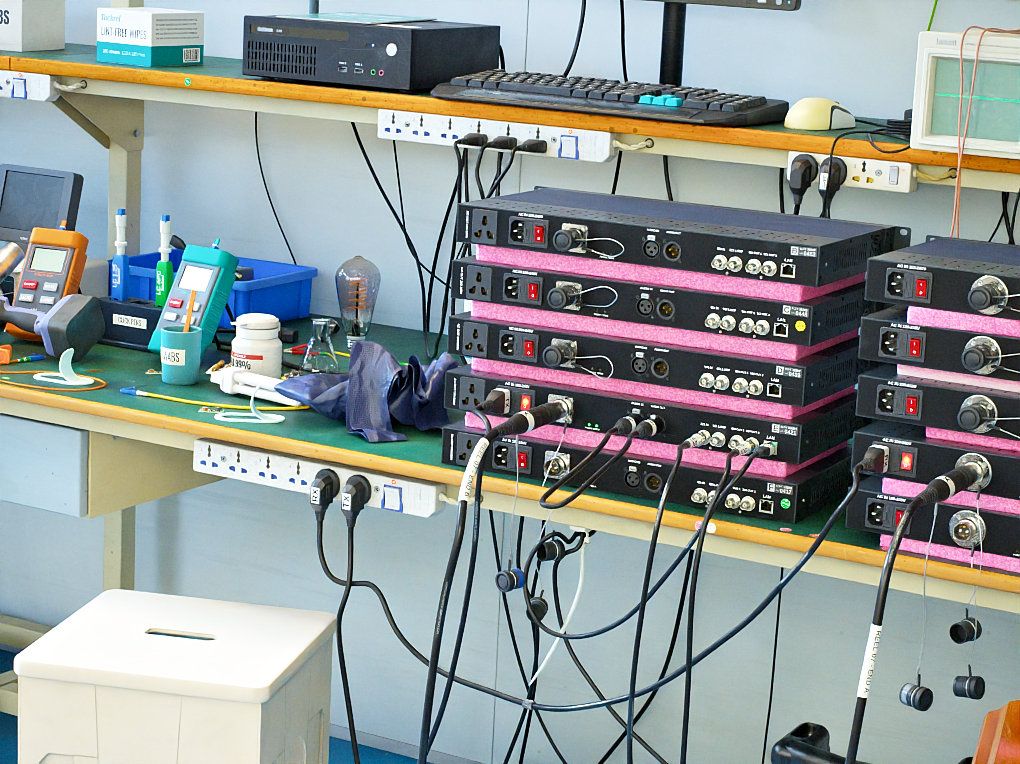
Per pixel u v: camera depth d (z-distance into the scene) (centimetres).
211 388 314.1
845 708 340.7
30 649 285.4
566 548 360.9
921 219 323.9
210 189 385.8
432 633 376.0
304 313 367.5
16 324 329.8
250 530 391.9
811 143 290.8
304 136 374.6
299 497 385.7
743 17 333.0
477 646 372.0
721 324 258.5
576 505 267.3
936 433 248.7
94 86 350.7
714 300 259.6
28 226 359.3
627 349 265.4
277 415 298.7
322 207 374.9
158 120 389.2
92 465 312.4
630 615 261.5
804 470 264.8
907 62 321.6
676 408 264.0
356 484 282.6
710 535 263.5
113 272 340.2
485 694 372.5
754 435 260.1
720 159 300.2
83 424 308.6
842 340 270.9
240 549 393.6
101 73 346.5
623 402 266.9
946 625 330.8
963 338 242.9
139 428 303.8
